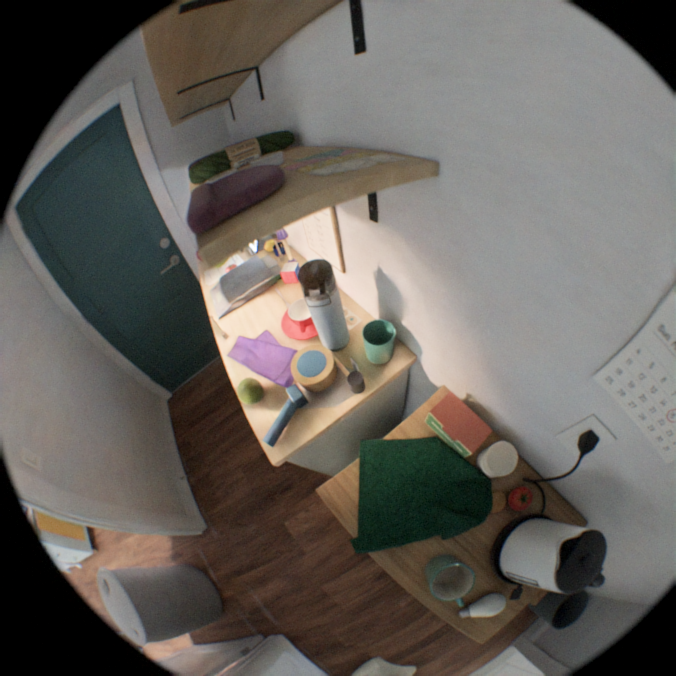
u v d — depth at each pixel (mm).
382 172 213
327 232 606
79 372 601
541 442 376
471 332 406
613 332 177
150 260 961
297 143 461
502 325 335
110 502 413
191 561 772
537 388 330
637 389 157
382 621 646
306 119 372
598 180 114
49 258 337
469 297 364
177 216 926
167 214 872
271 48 218
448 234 322
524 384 354
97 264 664
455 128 197
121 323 976
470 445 426
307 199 185
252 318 750
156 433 1152
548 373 297
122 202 626
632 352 154
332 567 884
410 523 395
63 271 464
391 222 407
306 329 691
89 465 411
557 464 355
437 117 201
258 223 170
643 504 150
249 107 503
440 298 426
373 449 505
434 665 362
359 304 754
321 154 313
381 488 450
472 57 108
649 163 56
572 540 236
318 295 454
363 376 600
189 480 1149
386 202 382
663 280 98
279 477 1216
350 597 760
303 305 716
